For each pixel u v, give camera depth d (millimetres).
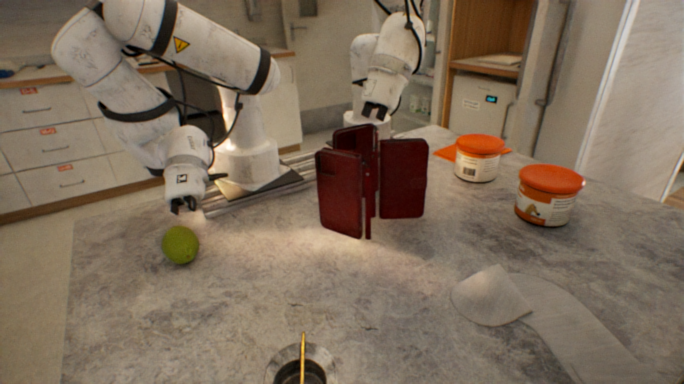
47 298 1782
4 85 2063
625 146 1471
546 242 642
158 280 588
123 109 595
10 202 2313
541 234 664
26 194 2351
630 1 1036
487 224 698
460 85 2242
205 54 553
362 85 668
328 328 491
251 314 517
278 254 637
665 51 1311
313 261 617
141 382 431
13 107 2141
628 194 781
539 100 1264
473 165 828
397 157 657
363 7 3508
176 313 524
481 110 2163
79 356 467
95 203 2617
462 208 753
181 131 692
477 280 552
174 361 454
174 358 458
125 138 639
